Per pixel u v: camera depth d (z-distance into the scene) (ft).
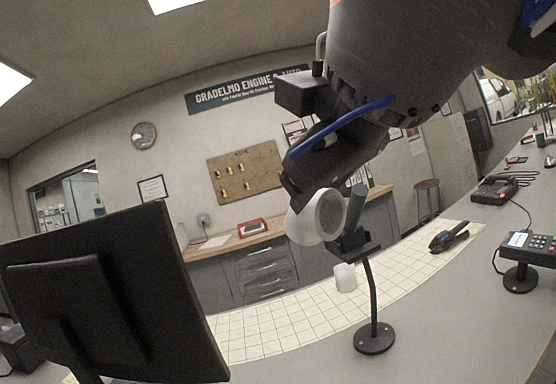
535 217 0.708
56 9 2.712
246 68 7.400
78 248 0.875
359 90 0.365
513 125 4.292
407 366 0.672
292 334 1.489
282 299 2.119
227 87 7.320
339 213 0.915
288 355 1.251
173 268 0.833
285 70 7.361
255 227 5.817
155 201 0.858
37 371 1.005
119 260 0.853
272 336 1.544
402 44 0.241
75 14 3.110
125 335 0.744
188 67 7.021
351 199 1.085
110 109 7.336
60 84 4.983
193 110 7.263
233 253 5.254
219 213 7.000
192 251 5.607
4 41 2.490
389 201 5.308
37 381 0.859
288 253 5.238
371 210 5.322
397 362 0.747
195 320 0.811
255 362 1.270
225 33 5.750
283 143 7.166
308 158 0.560
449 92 0.263
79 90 5.739
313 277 5.196
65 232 0.886
